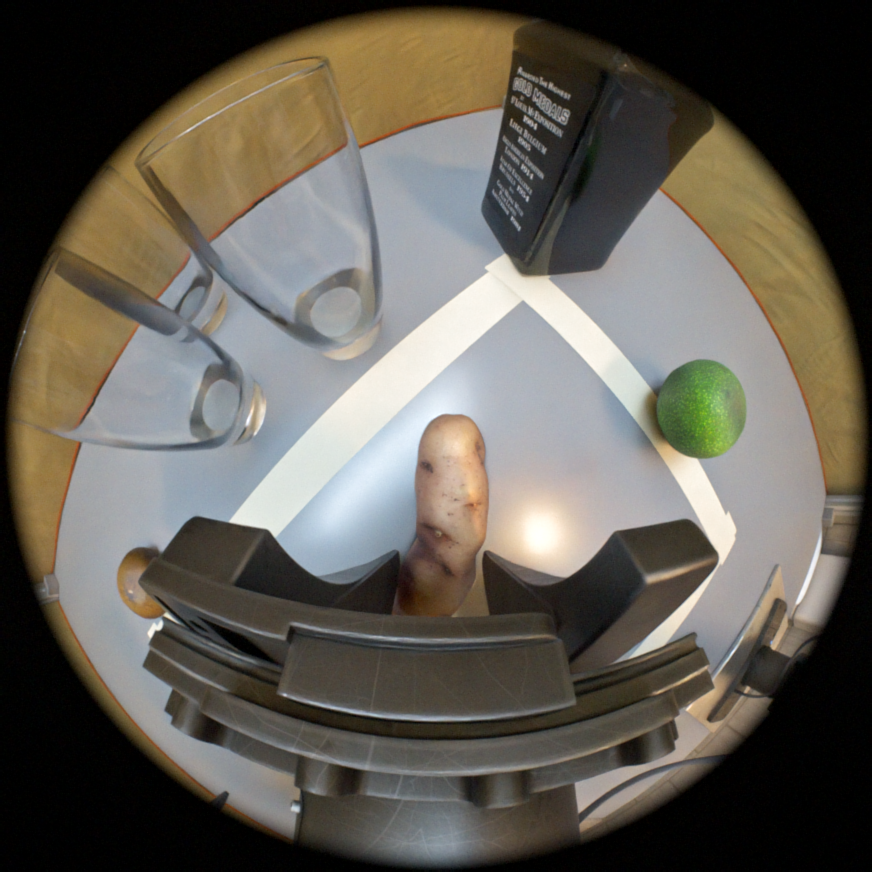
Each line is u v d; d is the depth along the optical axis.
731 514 0.167
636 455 0.170
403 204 0.188
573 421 0.171
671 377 0.133
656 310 0.185
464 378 0.172
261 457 0.163
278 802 0.108
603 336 0.178
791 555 0.162
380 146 0.201
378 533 0.160
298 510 0.160
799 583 0.156
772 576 0.155
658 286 0.188
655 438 0.171
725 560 0.162
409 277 0.179
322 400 0.168
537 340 0.176
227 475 0.161
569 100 0.052
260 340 0.172
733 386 0.095
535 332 0.177
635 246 0.193
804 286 0.111
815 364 0.145
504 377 0.172
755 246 0.151
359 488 0.163
